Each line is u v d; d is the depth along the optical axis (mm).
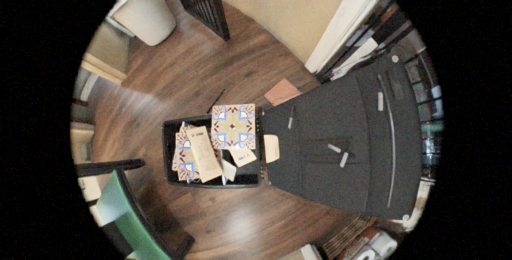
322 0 222
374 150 117
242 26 621
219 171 356
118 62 489
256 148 390
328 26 284
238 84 562
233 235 462
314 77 569
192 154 331
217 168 349
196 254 428
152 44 584
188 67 581
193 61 586
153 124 539
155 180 497
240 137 369
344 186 154
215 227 468
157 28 481
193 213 477
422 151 50
